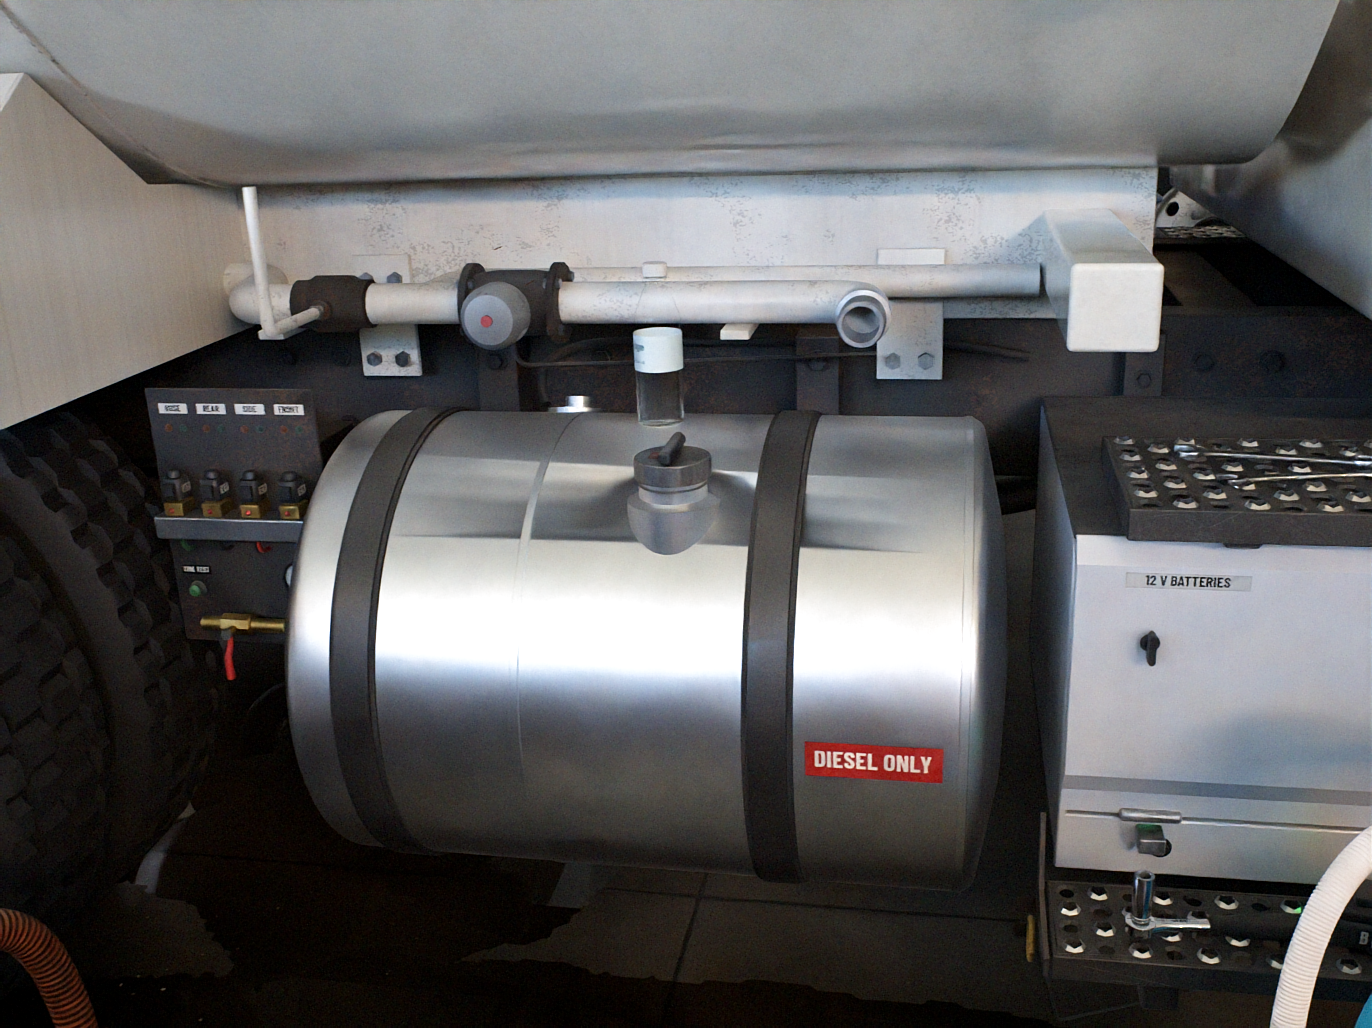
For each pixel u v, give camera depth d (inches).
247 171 77.07
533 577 64.69
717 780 63.65
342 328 77.16
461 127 69.01
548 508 66.25
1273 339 78.89
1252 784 59.30
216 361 92.40
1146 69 59.45
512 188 83.03
